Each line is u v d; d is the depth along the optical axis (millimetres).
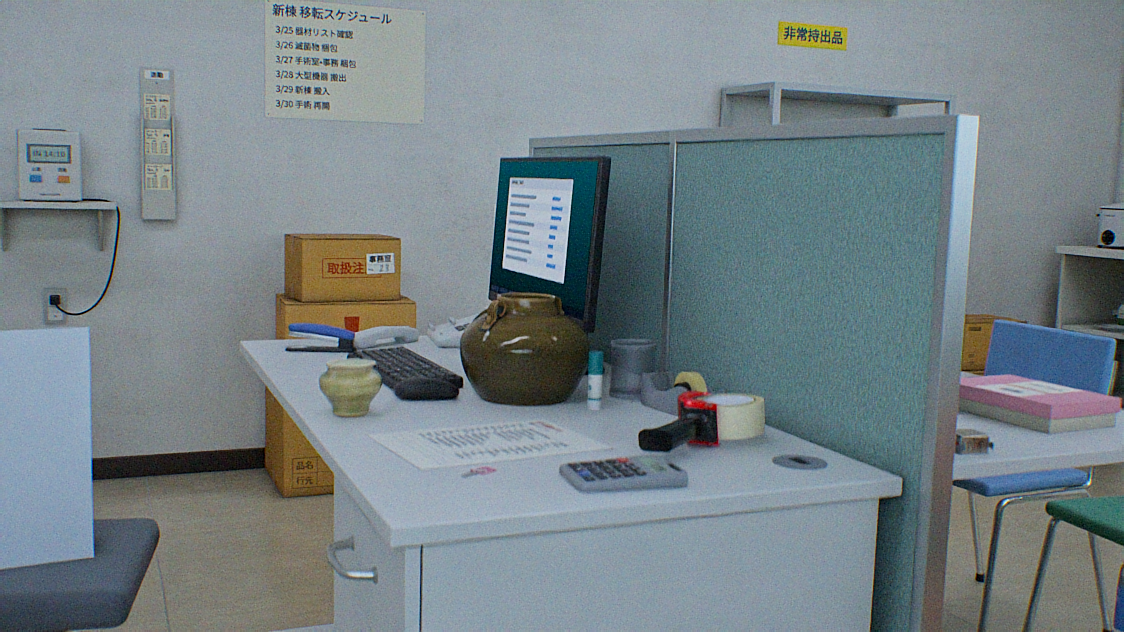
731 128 1876
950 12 5079
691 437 1568
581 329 1921
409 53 4146
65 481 1850
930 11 5036
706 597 1399
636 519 1334
